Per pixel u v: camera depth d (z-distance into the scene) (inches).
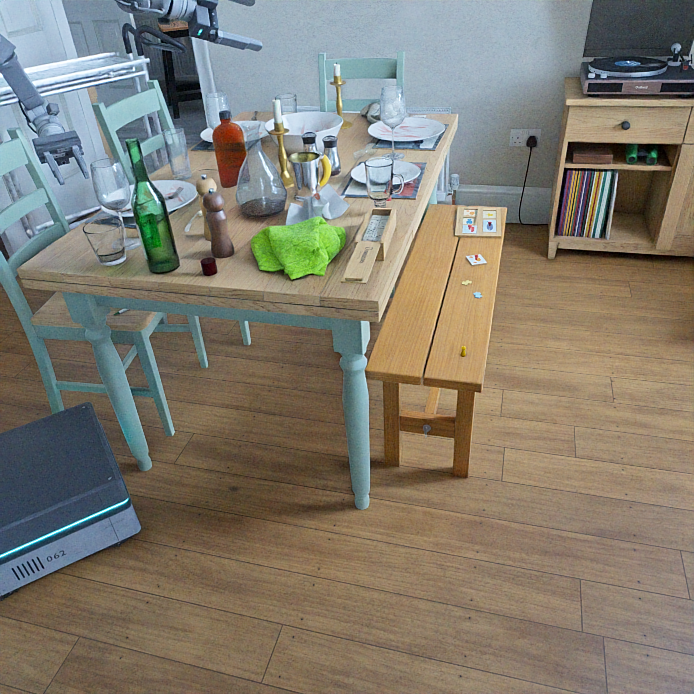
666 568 61.50
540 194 124.48
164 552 66.64
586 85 96.43
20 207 74.93
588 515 67.31
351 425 61.69
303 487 73.04
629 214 119.54
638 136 98.88
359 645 56.92
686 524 65.61
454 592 60.73
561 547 64.21
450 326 67.17
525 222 128.68
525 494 70.20
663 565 61.79
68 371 95.16
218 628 59.11
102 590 63.26
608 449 75.12
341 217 63.38
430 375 60.37
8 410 88.20
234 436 80.96
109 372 66.95
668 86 93.58
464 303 70.87
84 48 209.31
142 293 55.66
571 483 71.12
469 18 110.33
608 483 70.79
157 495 73.37
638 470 72.12
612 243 110.82
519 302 103.72
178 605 61.36
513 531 66.19
